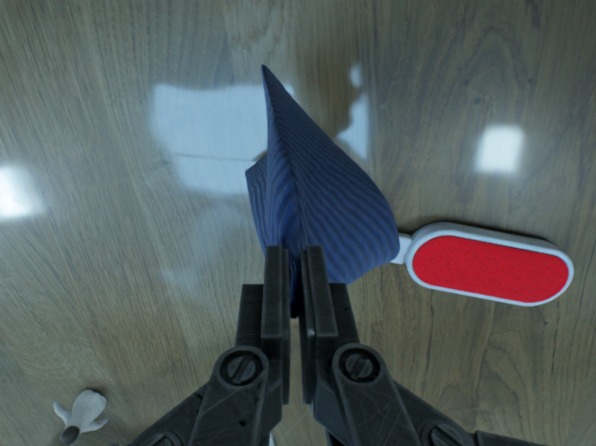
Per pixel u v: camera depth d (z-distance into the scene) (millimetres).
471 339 420
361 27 283
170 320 435
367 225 153
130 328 444
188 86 311
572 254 362
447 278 353
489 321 407
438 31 281
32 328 454
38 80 316
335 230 141
